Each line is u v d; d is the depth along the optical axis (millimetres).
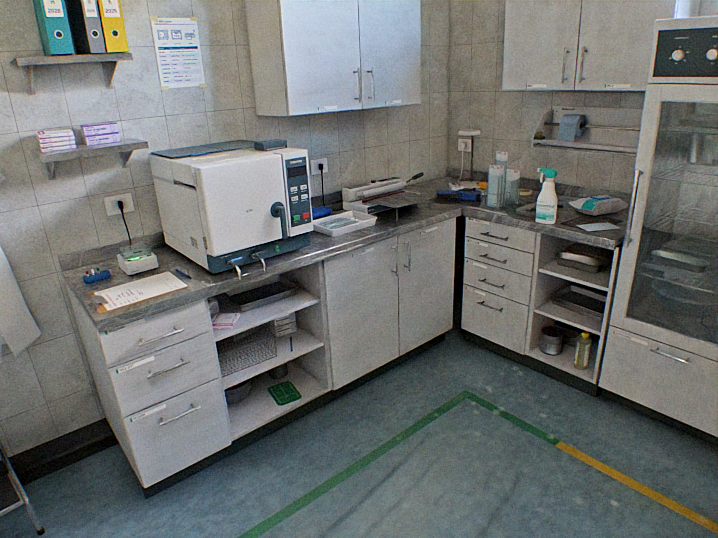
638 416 2312
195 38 2152
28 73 1732
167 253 2195
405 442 2246
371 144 2999
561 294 2675
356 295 2388
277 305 2227
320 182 2823
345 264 2287
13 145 1812
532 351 2688
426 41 3071
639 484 1922
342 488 2004
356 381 2647
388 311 2576
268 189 1893
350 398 2580
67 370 2164
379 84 2510
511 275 2604
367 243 2296
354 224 2351
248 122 2433
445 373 2754
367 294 2437
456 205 2750
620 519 1774
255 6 2188
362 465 2122
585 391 2502
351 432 2328
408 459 2143
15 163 1832
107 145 1862
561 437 2215
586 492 1907
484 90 3104
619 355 2263
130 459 1973
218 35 2217
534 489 1942
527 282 2536
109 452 2252
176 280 1873
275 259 2052
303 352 2302
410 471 2075
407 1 2484
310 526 1833
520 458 2108
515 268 2572
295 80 2188
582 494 1899
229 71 2298
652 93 1850
